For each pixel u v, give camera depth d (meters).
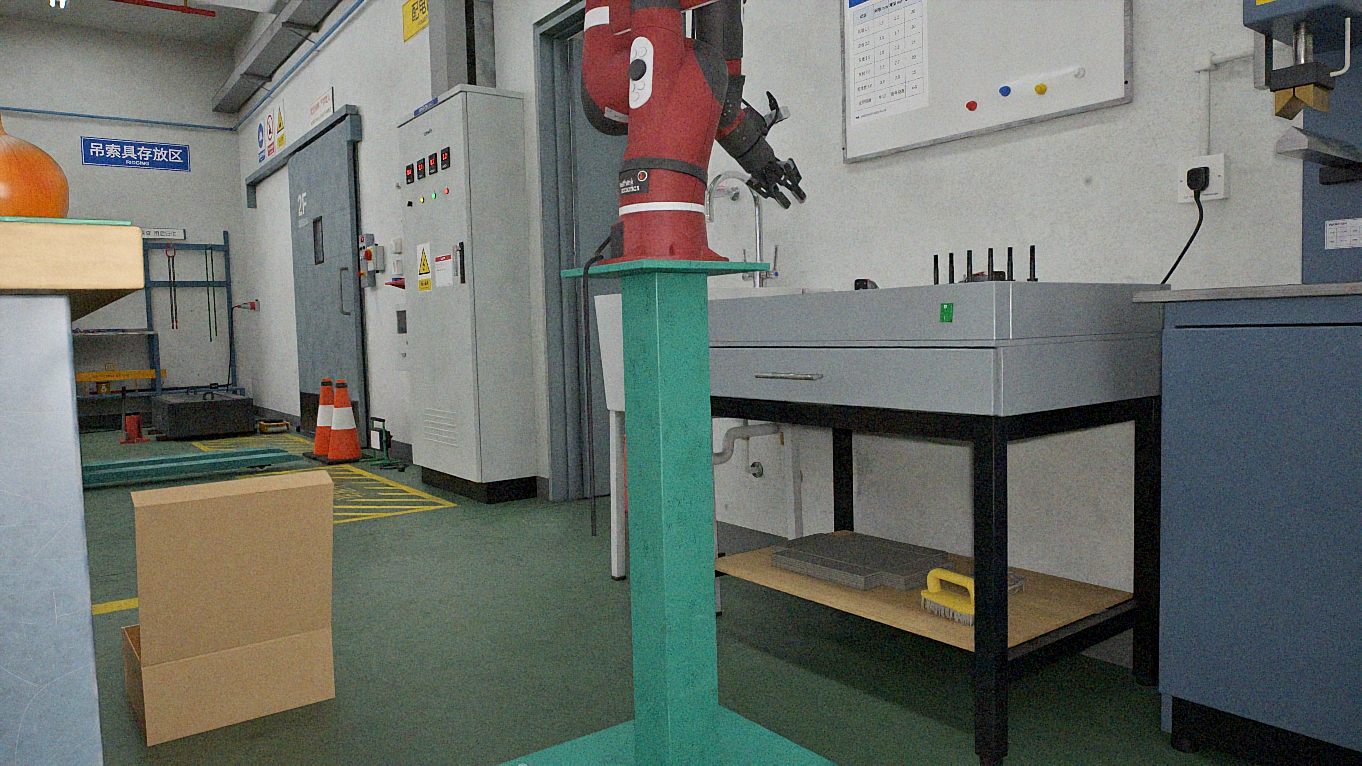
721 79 1.405
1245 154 1.686
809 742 1.626
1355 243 1.398
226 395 7.364
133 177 8.401
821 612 2.361
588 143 3.973
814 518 2.680
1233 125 1.700
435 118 4.080
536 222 3.976
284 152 7.149
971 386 1.474
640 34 1.372
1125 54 1.837
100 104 8.222
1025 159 2.056
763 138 1.897
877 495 2.476
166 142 8.553
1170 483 1.508
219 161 8.832
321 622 1.862
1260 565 1.402
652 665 1.432
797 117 2.637
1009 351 1.458
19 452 0.454
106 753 1.648
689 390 1.405
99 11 7.760
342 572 2.892
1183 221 1.785
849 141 2.461
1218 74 1.715
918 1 2.248
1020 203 2.073
